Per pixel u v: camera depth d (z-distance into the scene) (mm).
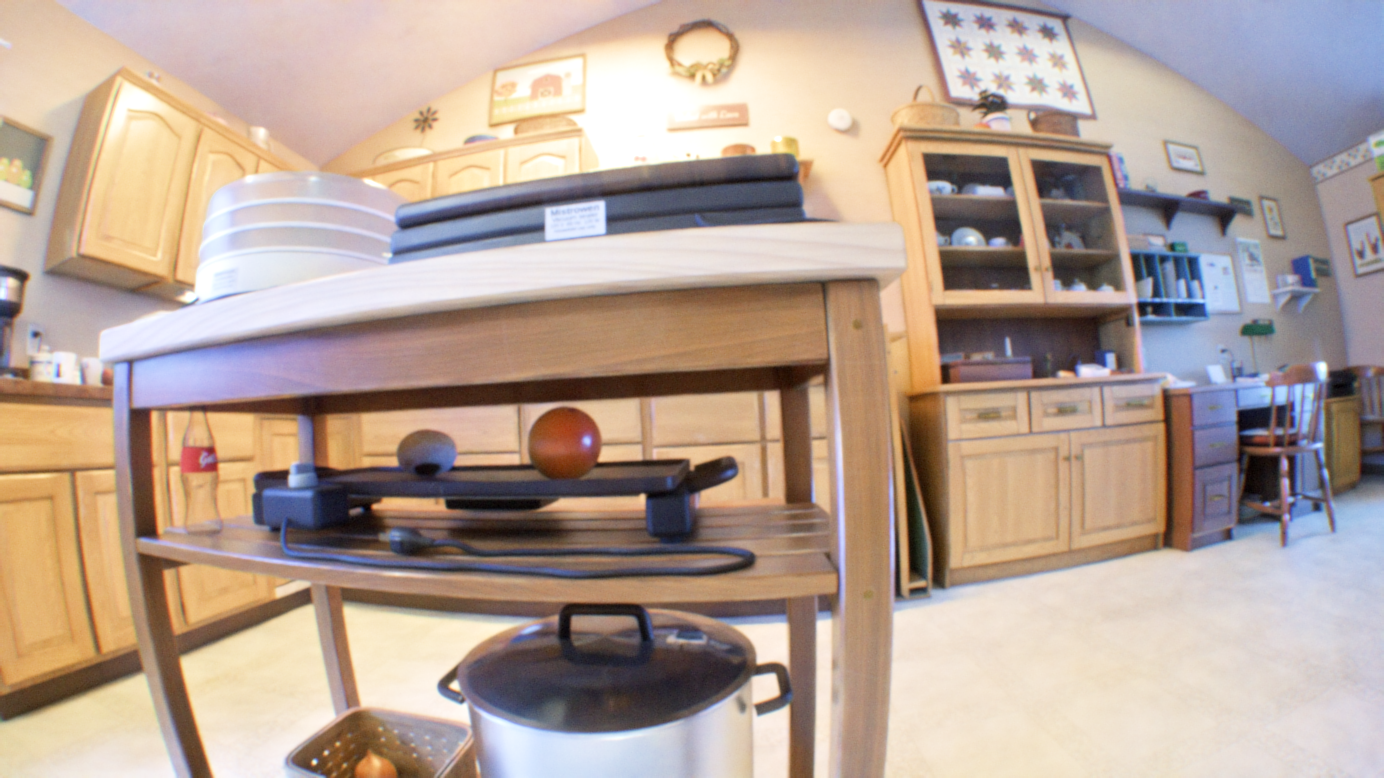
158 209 1405
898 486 1946
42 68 877
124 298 1488
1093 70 2447
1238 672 831
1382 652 563
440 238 436
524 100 2664
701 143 2587
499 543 535
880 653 368
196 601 1302
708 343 394
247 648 1413
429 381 409
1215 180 2347
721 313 395
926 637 1557
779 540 495
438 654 1587
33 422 782
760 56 2592
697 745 449
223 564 415
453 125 2701
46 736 576
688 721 441
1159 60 2407
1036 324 2396
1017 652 1322
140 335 421
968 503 1982
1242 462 1802
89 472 963
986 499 1977
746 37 2604
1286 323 2257
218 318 410
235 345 428
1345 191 1968
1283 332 2257
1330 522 1386
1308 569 1173
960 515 1980
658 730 427
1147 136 2402
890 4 2558
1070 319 2382
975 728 994
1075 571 1903
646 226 415
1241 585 1282
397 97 2564
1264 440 1664
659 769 428
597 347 400
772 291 393
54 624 752
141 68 1362
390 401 809
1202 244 2344
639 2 2616
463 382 408
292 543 487
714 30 2620
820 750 1021
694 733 449
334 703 775
